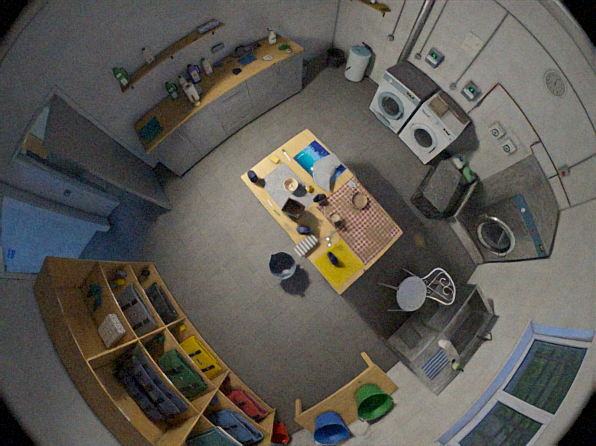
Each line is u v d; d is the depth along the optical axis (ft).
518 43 2.285
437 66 6.302
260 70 6.820
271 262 7.792
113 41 3.101
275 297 8.116
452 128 6.537
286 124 9.563
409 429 3.706
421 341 7.084
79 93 3.448
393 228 5.799
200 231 8.620
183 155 7.938
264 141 9.389
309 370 7.493
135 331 5.724
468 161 8.397
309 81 10.137
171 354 5.636
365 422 5.260
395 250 8.432
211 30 4.934
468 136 7.475
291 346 7.718
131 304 5.874
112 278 6.177
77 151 3.478
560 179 3.532
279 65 7.250
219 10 4.759
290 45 7.112
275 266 8.306
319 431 5.282
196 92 6.247
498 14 2.076
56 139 2.601
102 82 3.946
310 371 7.482
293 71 8.090
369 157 9.229
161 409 3.421
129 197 8.958
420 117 7.400
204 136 7.983
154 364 4.282
